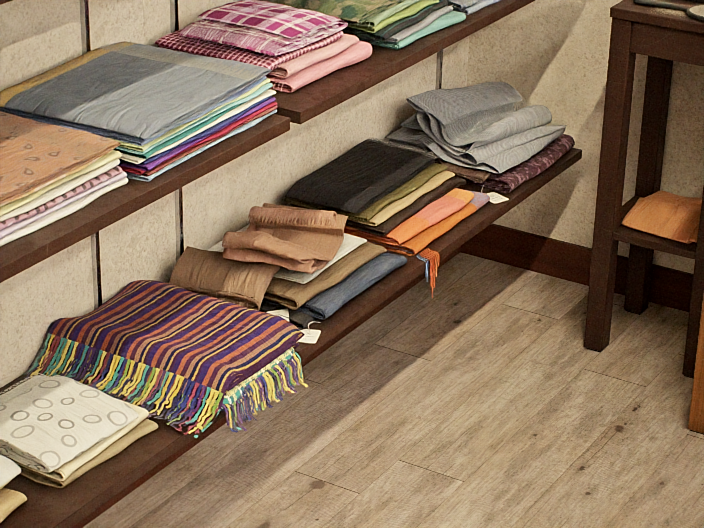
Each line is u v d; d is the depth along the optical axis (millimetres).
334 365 3846
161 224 3256
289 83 2963
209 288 3184
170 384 2878
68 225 2446
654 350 3940
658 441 3574
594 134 4099
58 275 3022
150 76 2783
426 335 3986
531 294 4192
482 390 3756
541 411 3677
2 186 2375
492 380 3797
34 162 2453
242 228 3416
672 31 3560
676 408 3700
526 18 4086
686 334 4016
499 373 3827
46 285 3000
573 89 4087
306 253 3172
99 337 2966
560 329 4026
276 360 2992
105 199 2534
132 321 3022
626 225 3812
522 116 3889
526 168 3825
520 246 4306
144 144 2585
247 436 3561
